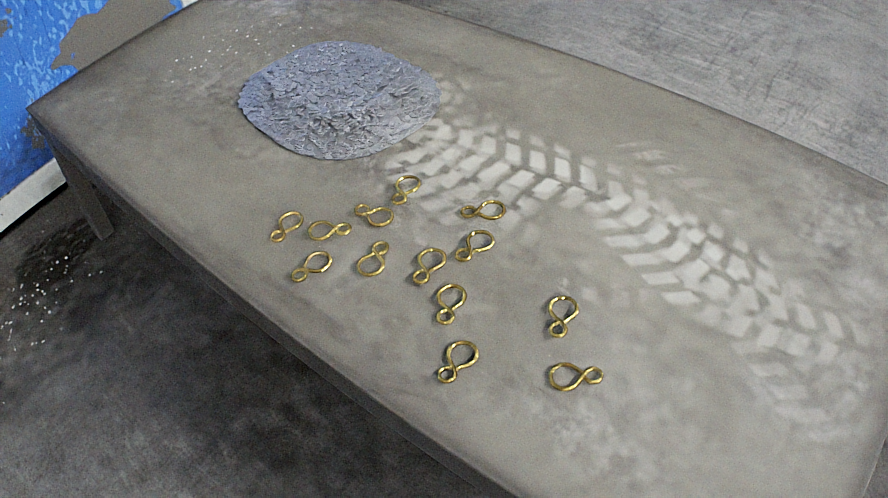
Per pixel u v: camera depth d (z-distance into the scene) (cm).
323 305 55.9
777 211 58.8
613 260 56.5
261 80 78.0
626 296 53.7
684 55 128.4
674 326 51.1
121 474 73.7
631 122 69.8
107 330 90.5
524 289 55.3
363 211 63.5
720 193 61.1
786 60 125.8
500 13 145.3
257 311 56.3
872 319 48.8
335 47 80.7
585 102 72.9
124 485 72.6
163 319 91.3
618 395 47.3
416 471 72.7
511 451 45.1
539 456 44.6
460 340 52.3
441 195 64.2
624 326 51.7
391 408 48.4
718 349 49.0
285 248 60.9
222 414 79.6
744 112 113.8
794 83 119.7
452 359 51.0
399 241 60.3
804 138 107.6
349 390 53.2
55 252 103.1
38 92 90.0
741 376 47.1
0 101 85.4
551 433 45.8
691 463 42.7
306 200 65.3
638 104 72.0
